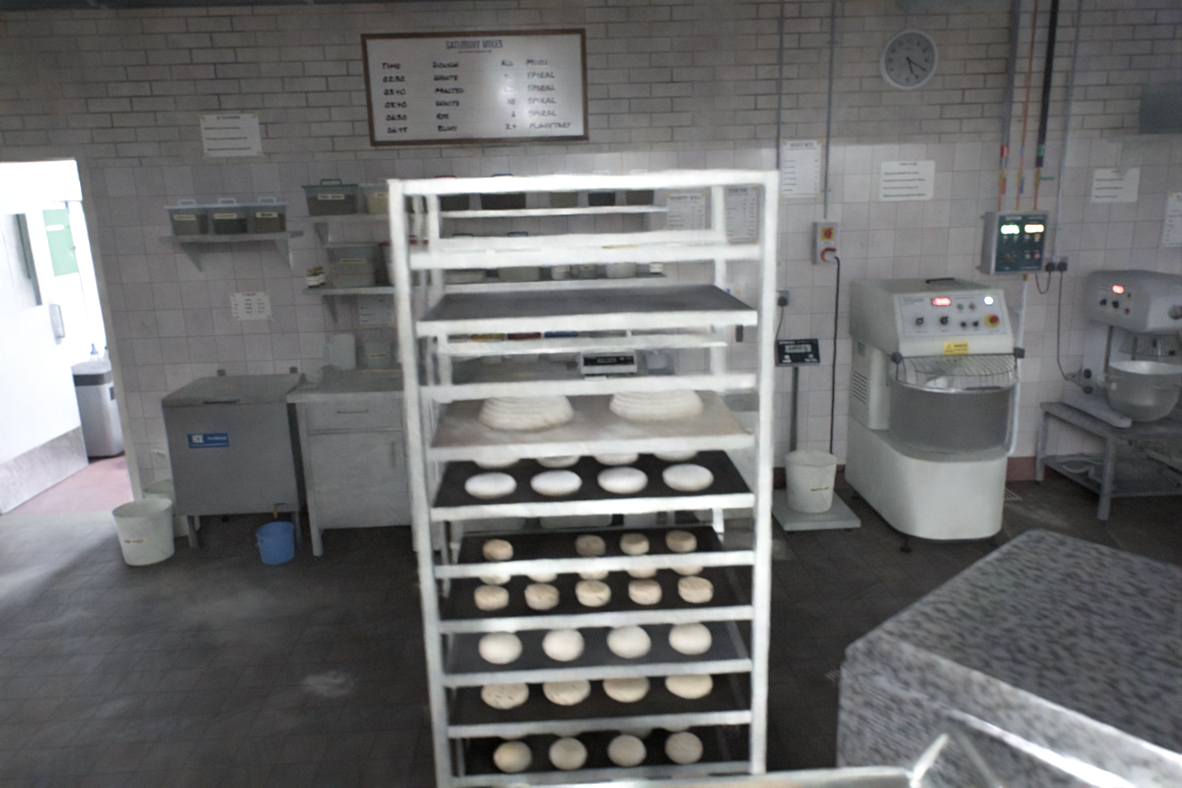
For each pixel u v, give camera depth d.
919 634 1.603
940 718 1.531
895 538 4.322
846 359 4.844
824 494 4.467
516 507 1.544
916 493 4.050
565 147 4.492
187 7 3.928
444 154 4.474
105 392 5.932
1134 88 4.544
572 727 1.662
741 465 4.270
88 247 6.449
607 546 1.947
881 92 4.493
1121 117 4.579
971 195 4.646
